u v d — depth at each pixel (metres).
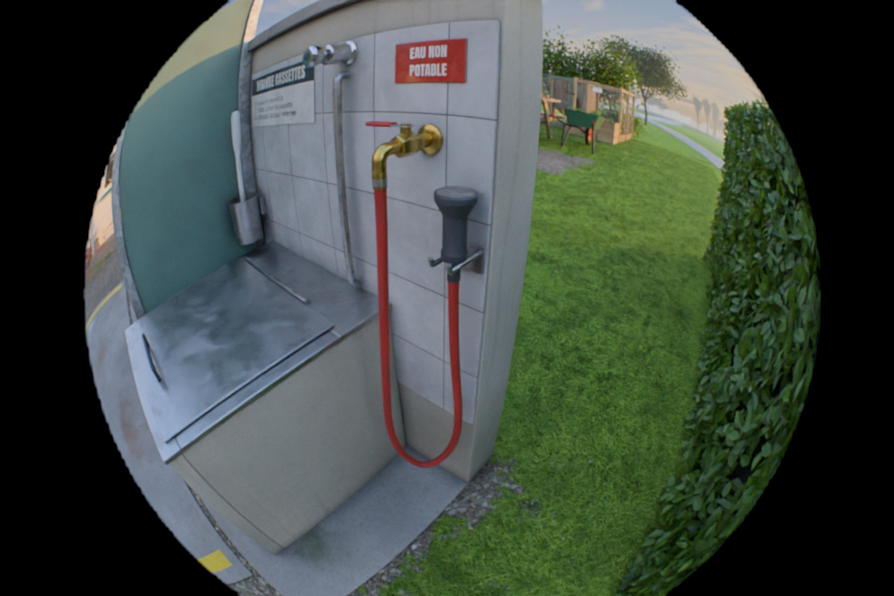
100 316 1.364
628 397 1.187
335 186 0.685
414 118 0.502
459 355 0.630
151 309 0.730
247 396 0.504
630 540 0.707
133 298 0.651
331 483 0.771
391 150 0.440
